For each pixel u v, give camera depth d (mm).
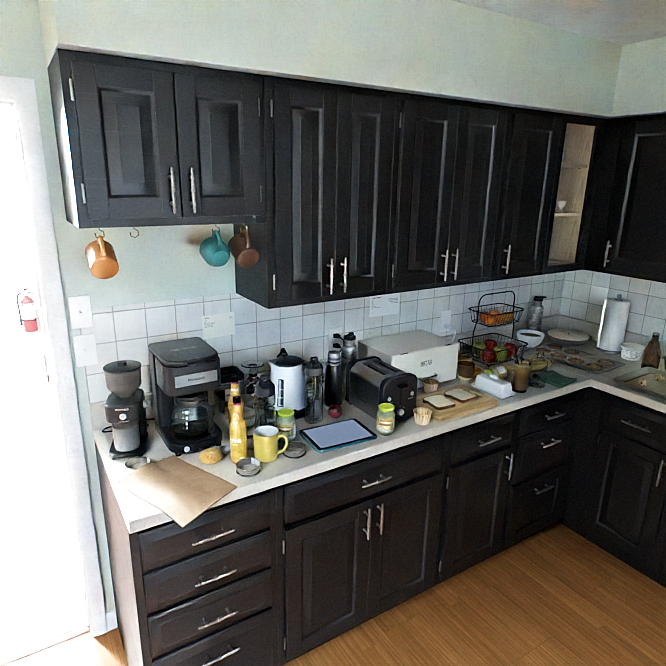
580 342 2974
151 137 1483
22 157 1596
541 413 2356
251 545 1663
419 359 2278
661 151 2369
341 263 1922
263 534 1686
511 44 2056
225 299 2066
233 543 1634
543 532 2796
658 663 2042
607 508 2520
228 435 1881
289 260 1808
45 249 1677
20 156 1635
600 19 2041
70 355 1798
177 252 1920
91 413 1882
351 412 2084
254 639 1769
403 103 1904
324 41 1642
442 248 2178
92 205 1439
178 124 1505
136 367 1708
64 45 1303
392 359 2194
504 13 1988
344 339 2231
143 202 1507
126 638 1915
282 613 1836
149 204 1518
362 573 1979
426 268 2170
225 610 1670
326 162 1789
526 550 2657
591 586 2427
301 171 1750
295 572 1792
